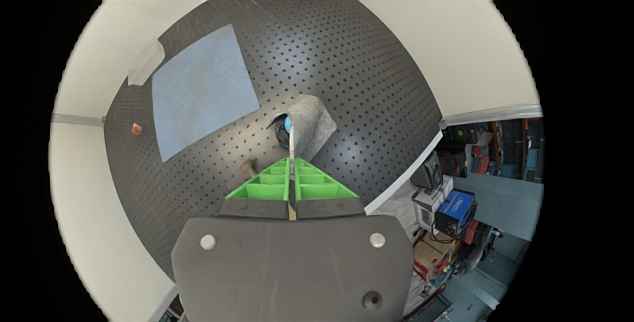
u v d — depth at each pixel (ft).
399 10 0.742
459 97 0.794
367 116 1.112
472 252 1.852
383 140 1.132
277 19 1.012
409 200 3.814
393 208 3.778
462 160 2.267
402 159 1.155
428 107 1.156
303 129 0.516
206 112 1.020
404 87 1.137
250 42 1.015
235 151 1.063
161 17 0.635
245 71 1.023
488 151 2.922
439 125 1.166
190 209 1.058
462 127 2.085
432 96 1.156
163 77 0.953
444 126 1.095
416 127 1.152
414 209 3.838
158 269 1.001
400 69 1.113
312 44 1.051
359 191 1.140
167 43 0.920
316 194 0.288
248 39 1.011
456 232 1.852
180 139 1.014
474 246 1.956
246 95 1.036
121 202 0.965
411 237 3.943
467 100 0.700
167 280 1.003
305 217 0.198
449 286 4.373
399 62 1.109
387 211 3.766
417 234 3.811
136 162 0.982
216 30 0.966
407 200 3.807
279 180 0.326
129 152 0.963
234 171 1.070
